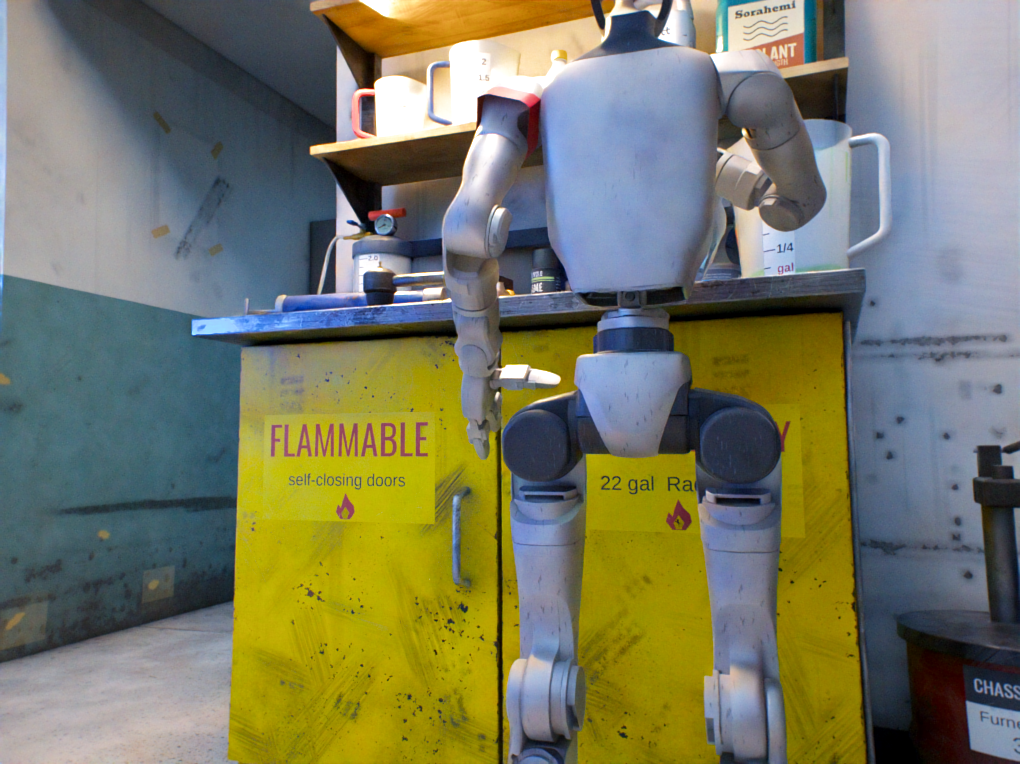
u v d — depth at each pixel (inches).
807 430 49.52
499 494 56.70
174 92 136.00
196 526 136.40
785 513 49.57
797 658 48.78
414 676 57.47
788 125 40.22
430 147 74.82
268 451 63.34
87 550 117.01
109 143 123.37
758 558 37.82
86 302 118.22
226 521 143.04
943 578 66.40
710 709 36.67
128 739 76.51
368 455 60.17
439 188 85.44
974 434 66.41
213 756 71.70
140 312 127.09
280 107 162.02
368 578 59.38
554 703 38.32
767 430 36.79
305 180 168.64
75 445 115.68
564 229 39.19
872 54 71.42
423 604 57.66
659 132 38.03
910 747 66.27
